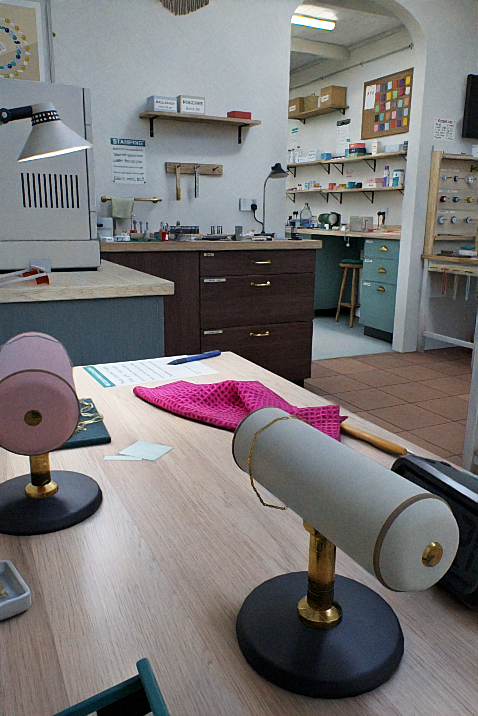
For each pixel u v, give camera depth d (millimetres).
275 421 399
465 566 421
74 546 493
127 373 1024
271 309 3246
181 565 468
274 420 400
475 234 4557
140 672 305
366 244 4941
